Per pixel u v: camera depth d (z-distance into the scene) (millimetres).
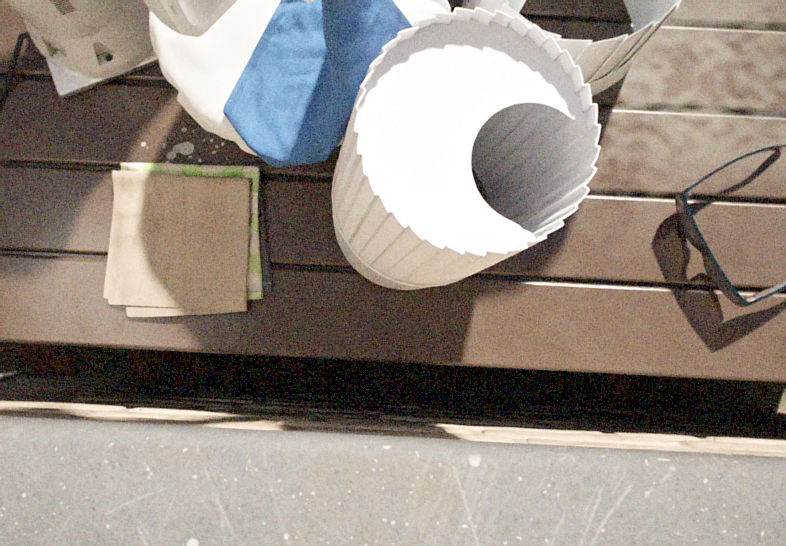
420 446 391
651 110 882
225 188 844
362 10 562
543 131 674
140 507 376
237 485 377
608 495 377
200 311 843
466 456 382
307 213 862
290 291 855
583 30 880
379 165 561
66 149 868
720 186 865
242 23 685
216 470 378
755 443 879
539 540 375
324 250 859
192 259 845
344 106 622
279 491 377
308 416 898
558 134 645
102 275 856
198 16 467
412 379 1442
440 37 575
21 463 378
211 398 1078
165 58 690
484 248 566
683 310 853
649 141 869
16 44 852
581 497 377
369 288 855
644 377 1438
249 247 849
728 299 854
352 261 808
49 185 865
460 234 565
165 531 375
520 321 852
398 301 854
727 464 384
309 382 1434
